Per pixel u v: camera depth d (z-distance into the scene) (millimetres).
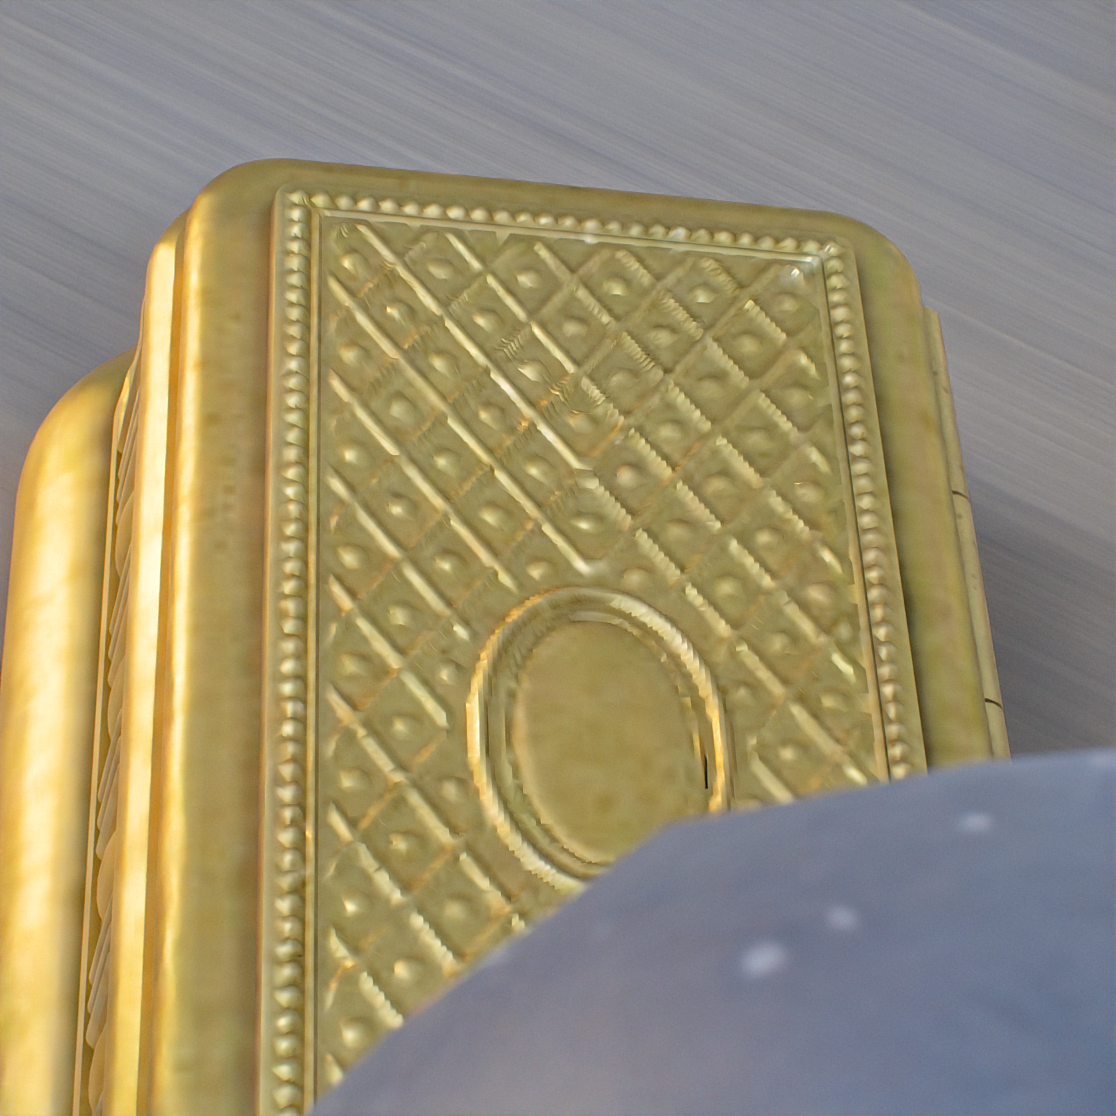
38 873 203
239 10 278
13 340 250
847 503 200
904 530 202
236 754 182
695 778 184
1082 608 251
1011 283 273
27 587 220
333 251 206
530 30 283
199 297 204
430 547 192
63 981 197
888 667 191
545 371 202
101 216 260
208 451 196
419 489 194
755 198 274
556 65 281
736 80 284
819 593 194
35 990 197
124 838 184
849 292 212
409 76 277
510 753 183
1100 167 285
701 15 289
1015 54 293
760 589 194
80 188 261
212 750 182
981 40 293
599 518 195
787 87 284
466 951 174
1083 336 271
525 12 285
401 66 277
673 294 209
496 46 281
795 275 212
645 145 276
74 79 269
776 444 202
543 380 202
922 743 189
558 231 210
